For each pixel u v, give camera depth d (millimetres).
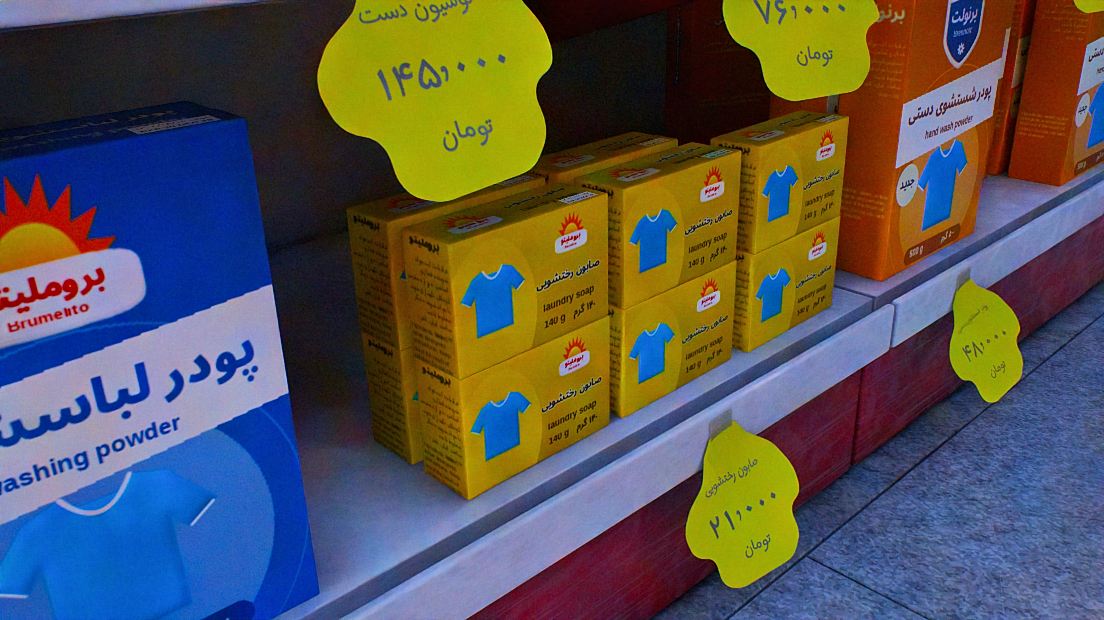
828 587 584
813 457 642
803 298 592
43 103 611
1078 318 924
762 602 573
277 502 354
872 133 630
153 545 325
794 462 625
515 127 311
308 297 662
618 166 487
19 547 295
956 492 670
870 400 680
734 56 853
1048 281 875
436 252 393
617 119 985
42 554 300
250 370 331
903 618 557
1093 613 557
